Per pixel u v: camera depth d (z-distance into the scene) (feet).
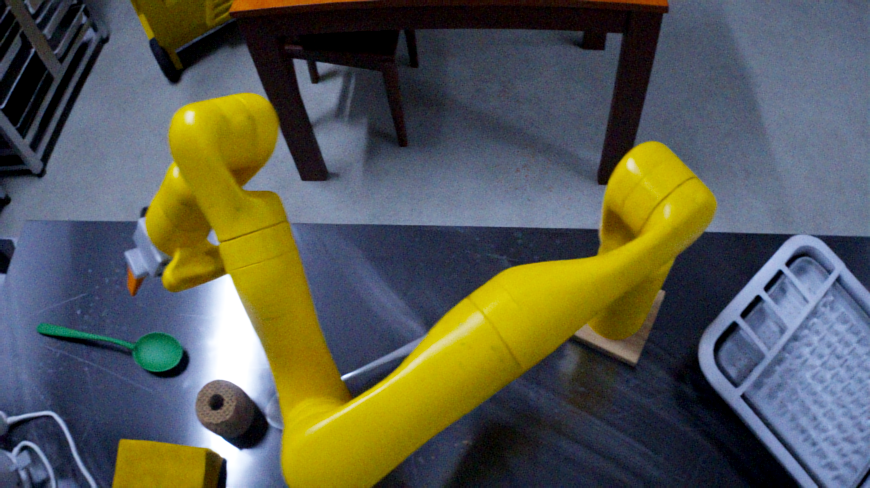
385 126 7.443
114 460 2.825
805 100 7.044
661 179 1.958
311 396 2.041
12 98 7.621
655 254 1.925
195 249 2.196
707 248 3.058
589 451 2.641
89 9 8.462
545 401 2.783
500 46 7.925
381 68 6.163
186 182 1.847
